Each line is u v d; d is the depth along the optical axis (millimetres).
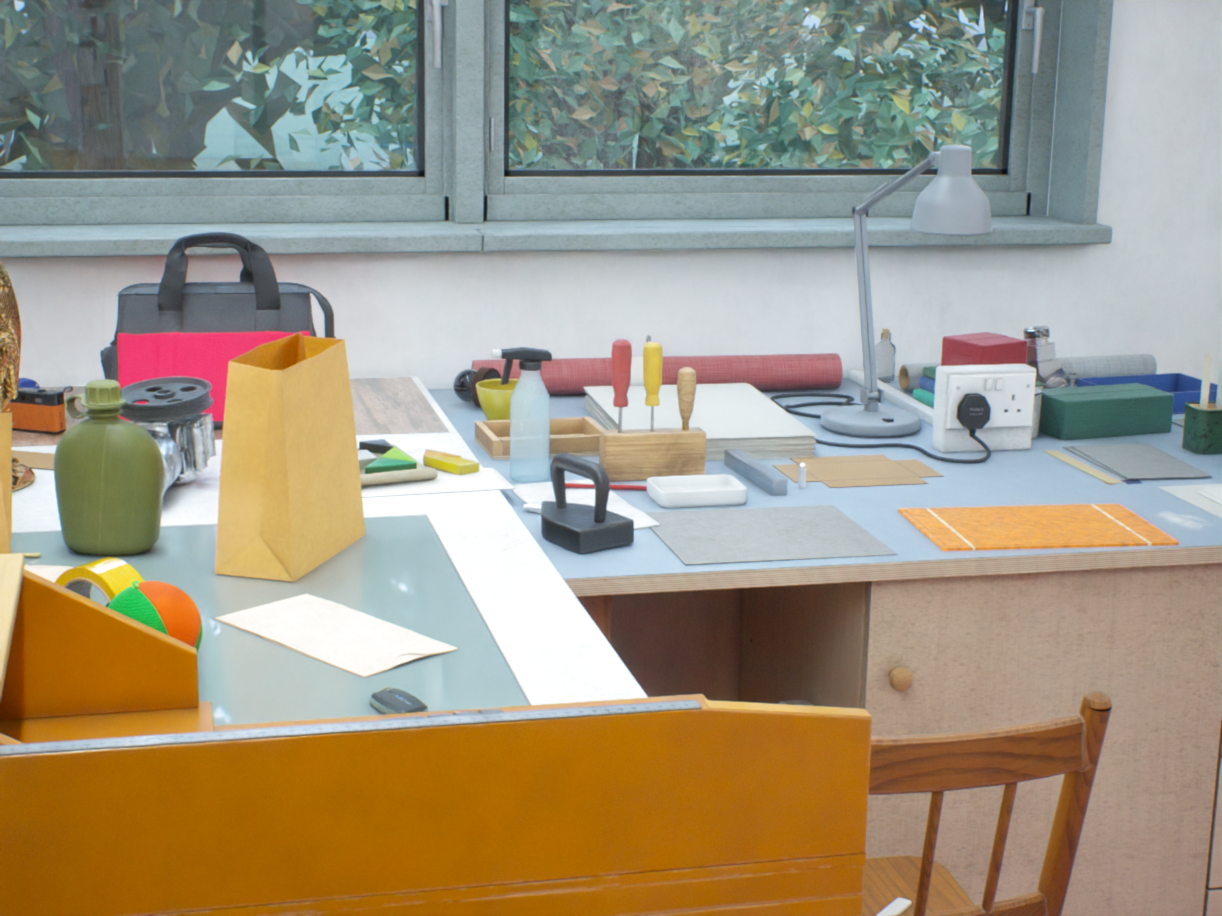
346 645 2133
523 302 3619
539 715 1443
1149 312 3913
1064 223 3817
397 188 3650
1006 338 3487
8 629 1561
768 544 2641
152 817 1387
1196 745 2788
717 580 2529
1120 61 3775
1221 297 3942
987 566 2613
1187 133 3842
